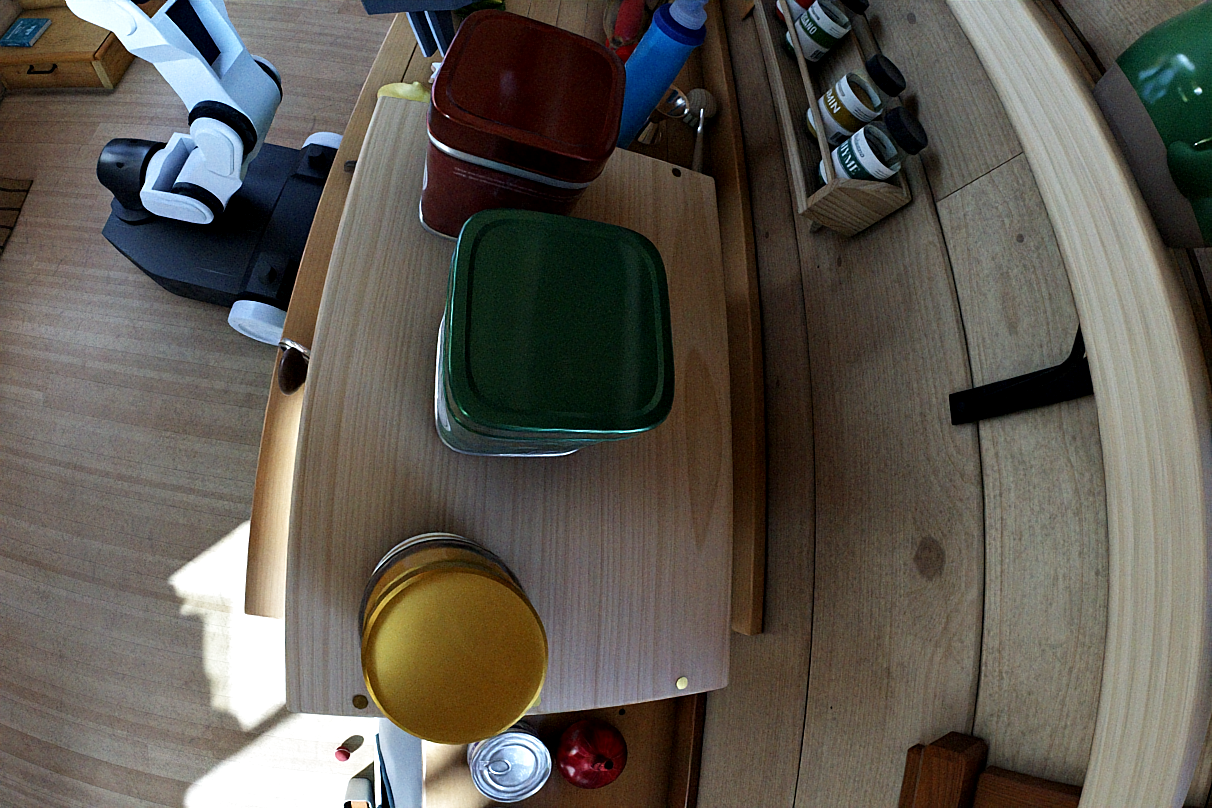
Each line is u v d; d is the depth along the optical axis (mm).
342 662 202
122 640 839
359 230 254
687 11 358
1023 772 178
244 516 1053
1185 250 147
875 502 351
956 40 288
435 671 134
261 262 978
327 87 1380
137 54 483
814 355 443
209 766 839
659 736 512
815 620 383
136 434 978
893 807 251
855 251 404
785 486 455
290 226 1074
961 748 206
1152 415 64
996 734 205
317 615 203
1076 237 83
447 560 155
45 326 904
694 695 497
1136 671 55
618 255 194
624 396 180
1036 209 239
